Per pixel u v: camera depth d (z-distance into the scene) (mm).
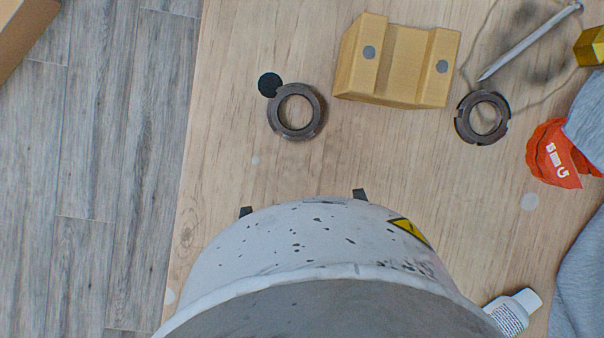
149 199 1119
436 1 278
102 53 1050
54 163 1084
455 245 307
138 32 1049
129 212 1120
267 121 282
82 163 1089
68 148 1080
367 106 285
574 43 290
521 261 314
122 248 1134
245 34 271
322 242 88
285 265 82
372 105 286
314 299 54
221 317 55
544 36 288
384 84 234
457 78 287
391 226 98
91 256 1131
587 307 304
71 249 1123
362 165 292
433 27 280
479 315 63
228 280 85
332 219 97
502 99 285
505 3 282
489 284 315
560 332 321
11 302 1133
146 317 1171
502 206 305
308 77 279
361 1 274
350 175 292
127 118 1080
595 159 272
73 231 1116
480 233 307
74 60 1047
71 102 1063
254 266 85
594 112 270
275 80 277
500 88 291
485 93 283
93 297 1150
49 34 1033
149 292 1160
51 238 1114
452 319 55
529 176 303
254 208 290
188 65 1071
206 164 283
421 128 291
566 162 280
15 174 1080
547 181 296
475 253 310
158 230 1134
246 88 277
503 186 303
